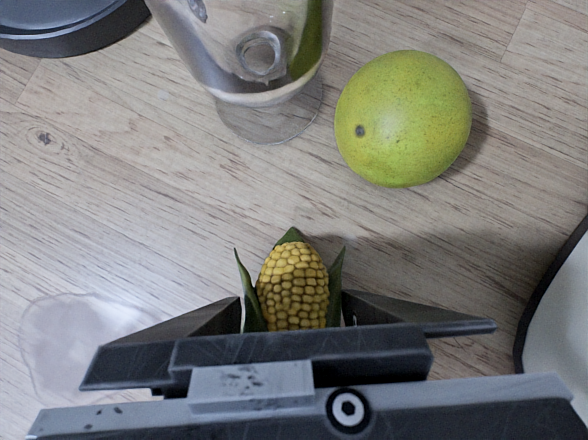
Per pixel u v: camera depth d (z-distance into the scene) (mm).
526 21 218
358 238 208
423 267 204
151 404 63
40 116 225
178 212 214
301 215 211
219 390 60
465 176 209
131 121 222
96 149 221
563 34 216
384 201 210
